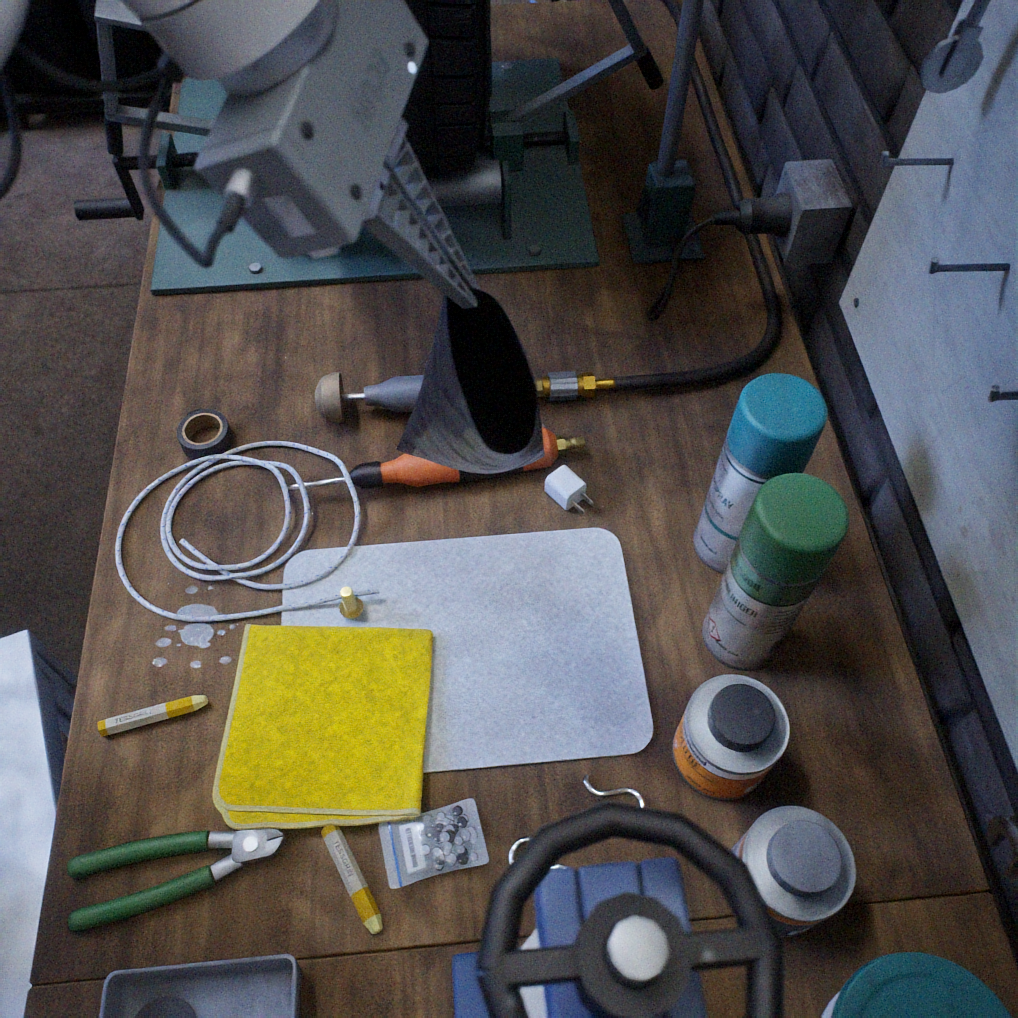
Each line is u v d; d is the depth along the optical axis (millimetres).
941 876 701
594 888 385
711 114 1164
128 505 876
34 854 877
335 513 871
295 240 403
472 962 643
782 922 636
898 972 596
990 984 663
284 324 997
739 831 719
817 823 651
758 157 1115
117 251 2344
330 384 891
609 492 883
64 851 711
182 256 1037
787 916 620
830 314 950
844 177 887
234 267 1028
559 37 1275
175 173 1103
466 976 639
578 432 921
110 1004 637
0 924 845
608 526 863
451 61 698
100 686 782
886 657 794
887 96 788
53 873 703
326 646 785
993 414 636
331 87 384
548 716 763
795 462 694
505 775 742
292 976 662
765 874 632
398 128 446
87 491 1964
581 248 1043
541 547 847
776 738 683
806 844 626
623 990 329
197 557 847
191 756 750
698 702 698
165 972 646
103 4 939
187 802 731
